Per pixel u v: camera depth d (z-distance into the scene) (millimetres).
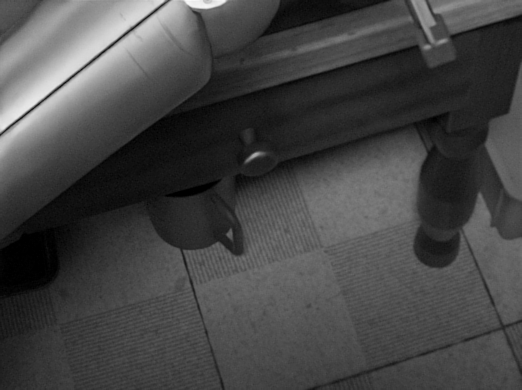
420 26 641
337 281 1262
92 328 1282
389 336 1218
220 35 514
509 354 1183
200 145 900
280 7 826
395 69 876
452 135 1024
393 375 1195
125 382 1242
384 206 1300
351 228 1293
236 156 888
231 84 817
